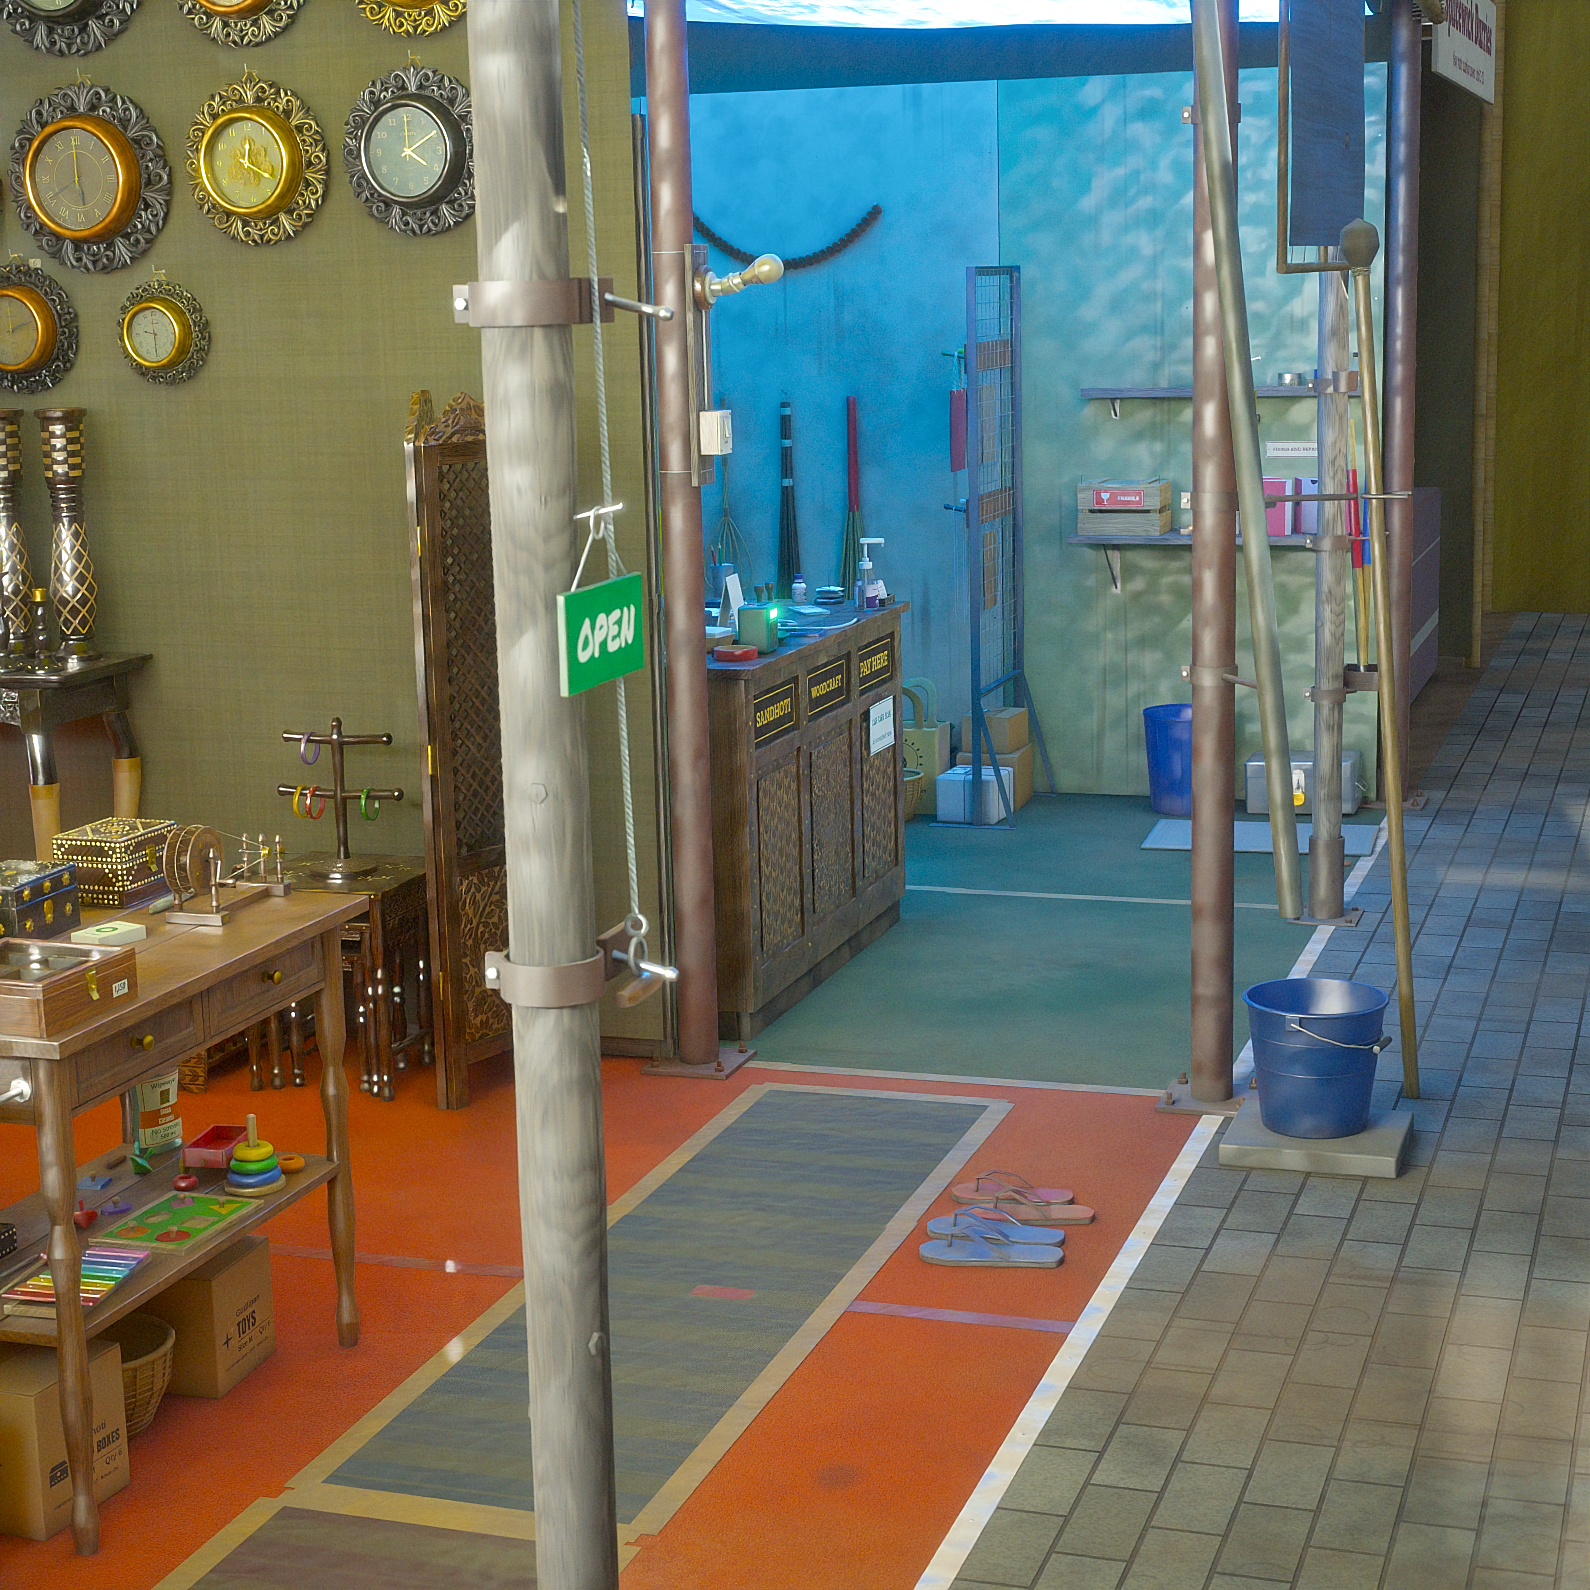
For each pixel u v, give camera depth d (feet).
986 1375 14.199
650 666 19.337
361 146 18.993
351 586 19.975
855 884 22.721
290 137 19.261
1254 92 27.737
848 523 29.839
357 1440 13.585
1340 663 23.338
